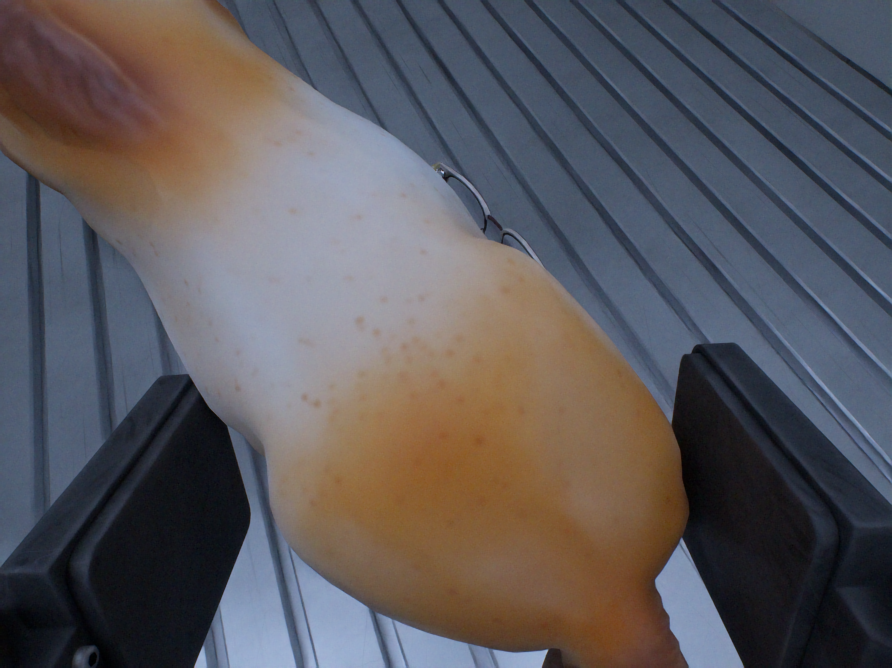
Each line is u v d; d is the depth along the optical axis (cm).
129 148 7.1
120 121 7.0
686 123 51.4
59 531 6.2
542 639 7.8
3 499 35.8
